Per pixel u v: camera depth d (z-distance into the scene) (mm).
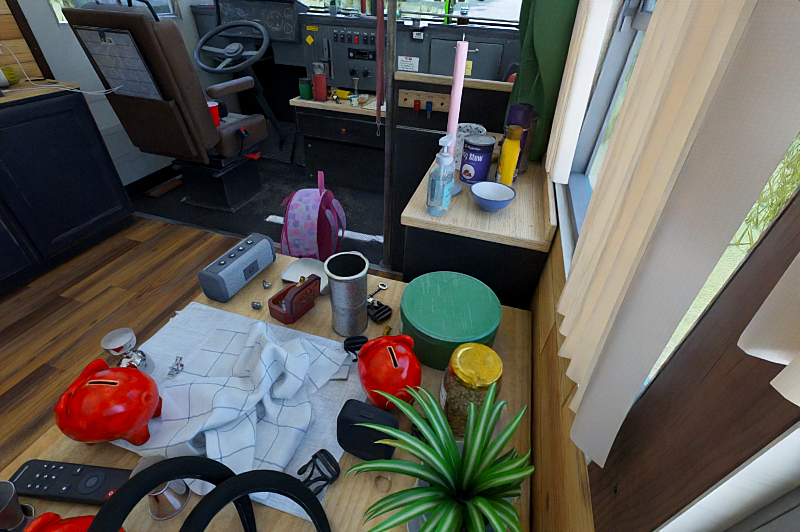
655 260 197
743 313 186
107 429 472
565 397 445
